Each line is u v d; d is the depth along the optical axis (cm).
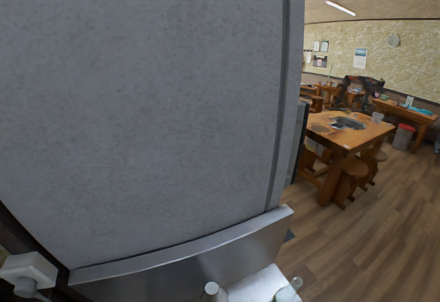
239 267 48.7
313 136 141.5
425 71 224.9
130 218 31.1
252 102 30.6
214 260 40.0
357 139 124.0
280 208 46.4
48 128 18.7
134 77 21.3
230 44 24.4
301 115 38.6
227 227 44.7
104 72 19.4
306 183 186.2
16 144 17.1
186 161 30.6
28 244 22.2
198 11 20.4
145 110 24.0
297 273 101.3
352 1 223.5
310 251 115.0
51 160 20.6
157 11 18.5
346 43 377.0
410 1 156.7
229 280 51.6
